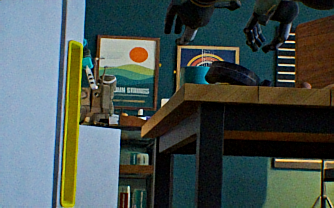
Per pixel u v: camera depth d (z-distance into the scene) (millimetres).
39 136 959
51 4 986
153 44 7931
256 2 1972
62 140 1002
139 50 7912
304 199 7902
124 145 5880
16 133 919
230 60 7981
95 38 7897
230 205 7832
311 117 1996
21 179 926
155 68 7895
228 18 8036
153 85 7886
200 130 1958
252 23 1992
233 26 8032
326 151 3033
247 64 8002
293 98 1946
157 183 2954
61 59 1011
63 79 1007
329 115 2000
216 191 1945
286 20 1963
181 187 7810
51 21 985
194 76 2259
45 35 974
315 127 1994
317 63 2459
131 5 7965
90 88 4945
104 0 7947
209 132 1959
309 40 2500
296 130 1989
